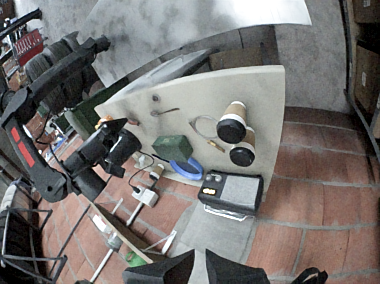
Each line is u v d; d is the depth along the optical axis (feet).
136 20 0.909
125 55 1.299
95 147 0.893
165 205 2.473
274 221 1.503
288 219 1.414
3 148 10.562
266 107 0.914
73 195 3.893
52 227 3.017
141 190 2.726
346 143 1.432
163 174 2.886
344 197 0.966
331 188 1.250
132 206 2.721
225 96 1.041
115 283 1.471
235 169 1.711
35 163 0.602
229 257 1.380
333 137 1.740
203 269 1.373
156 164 2.955
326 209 1.116
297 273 0.756
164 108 1.508
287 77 2.535
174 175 2.751
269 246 1.291
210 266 0.235
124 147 2.284
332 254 0.544
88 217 2.885
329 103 2.112
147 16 0.850
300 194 1.551
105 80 1.807
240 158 0.998
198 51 3.021
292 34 1.671
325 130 1.963
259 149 1.258
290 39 1.799
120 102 1.833
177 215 2.233
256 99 0.915
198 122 1.422
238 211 1.436
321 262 0.606
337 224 0.811
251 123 1.098
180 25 0.838
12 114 0.489
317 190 1.409
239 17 0.609
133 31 1.019
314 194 1.404
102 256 1.959
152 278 0.172
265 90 0.824
